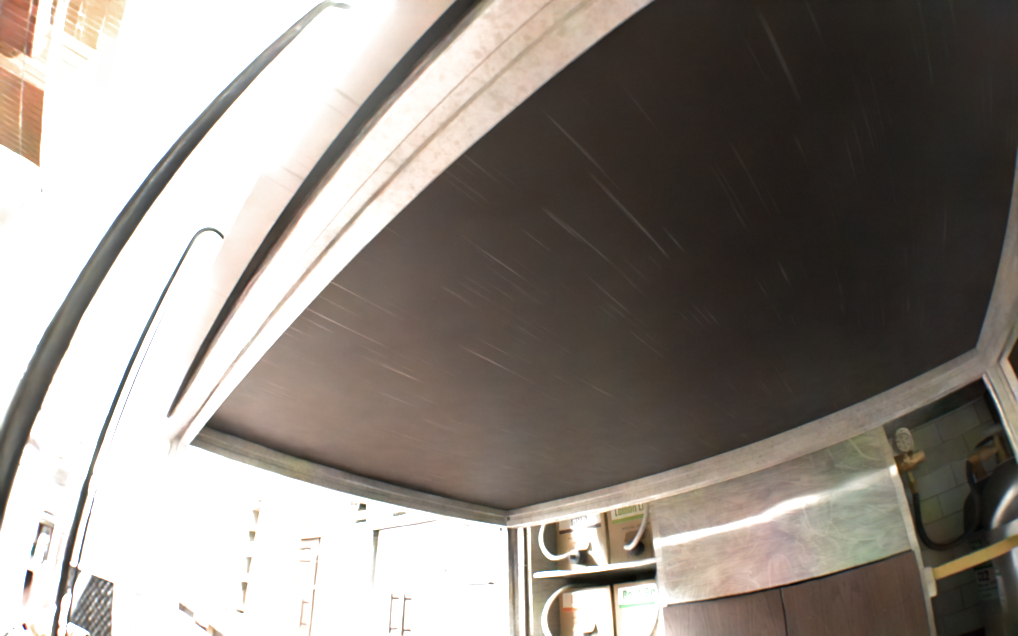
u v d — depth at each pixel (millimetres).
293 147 262
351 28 1713
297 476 840
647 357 533
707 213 346
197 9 1781
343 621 1807
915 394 619
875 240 361
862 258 383
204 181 2755
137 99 2149
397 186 266
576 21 185
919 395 611
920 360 576
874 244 365
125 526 4513
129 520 4595
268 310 385
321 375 564
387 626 1567
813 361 557
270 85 2243
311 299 355
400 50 216
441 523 1619
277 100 2329
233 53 2042
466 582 1338
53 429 983
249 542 2509
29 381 65
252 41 2002
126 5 846
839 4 194
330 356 525
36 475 895
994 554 464
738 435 784
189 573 3711
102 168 2235
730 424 733
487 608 1277
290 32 180
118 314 4041
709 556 913
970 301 441
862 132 267
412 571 1613
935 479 988
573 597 1235
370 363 538
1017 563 446
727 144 291
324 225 290
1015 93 201
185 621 3022
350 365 542
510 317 462
